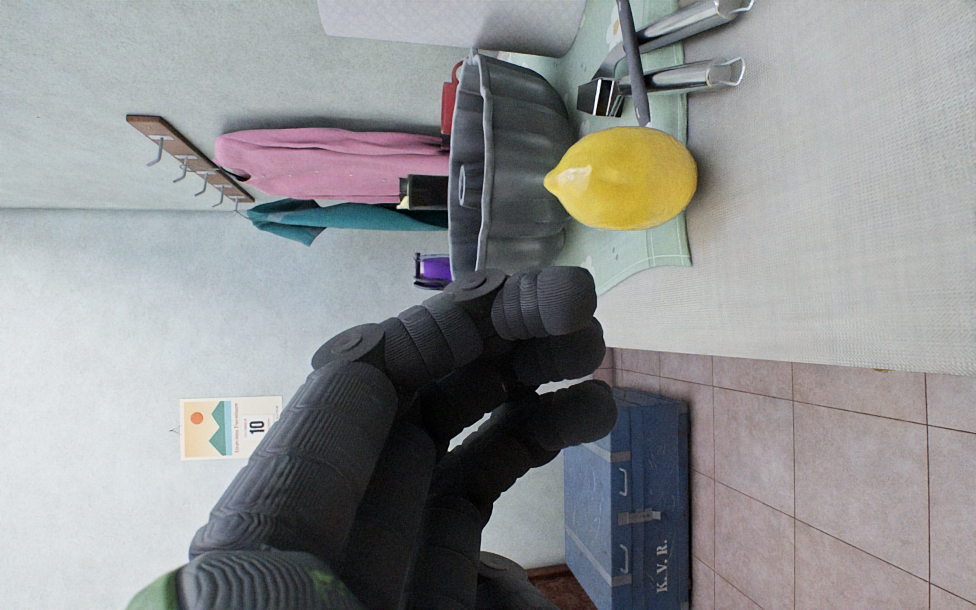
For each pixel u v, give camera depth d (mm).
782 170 178
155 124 933
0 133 960
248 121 982
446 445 98
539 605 83
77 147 1062
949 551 712
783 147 177
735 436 1250
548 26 379
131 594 1572
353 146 993
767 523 1123
